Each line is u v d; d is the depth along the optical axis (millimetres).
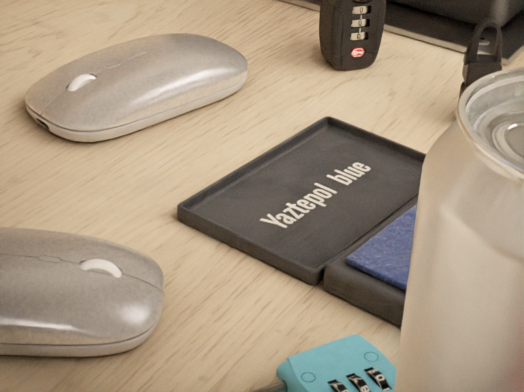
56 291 408
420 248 251
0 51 623
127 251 440
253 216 493
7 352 404
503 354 235
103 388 397
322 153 544
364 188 519
